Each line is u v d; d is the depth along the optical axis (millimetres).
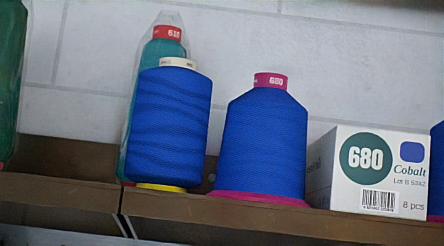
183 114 618
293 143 617
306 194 715
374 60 817
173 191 615
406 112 805
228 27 821
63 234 744
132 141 624
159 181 609
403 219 580
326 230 576
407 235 577
